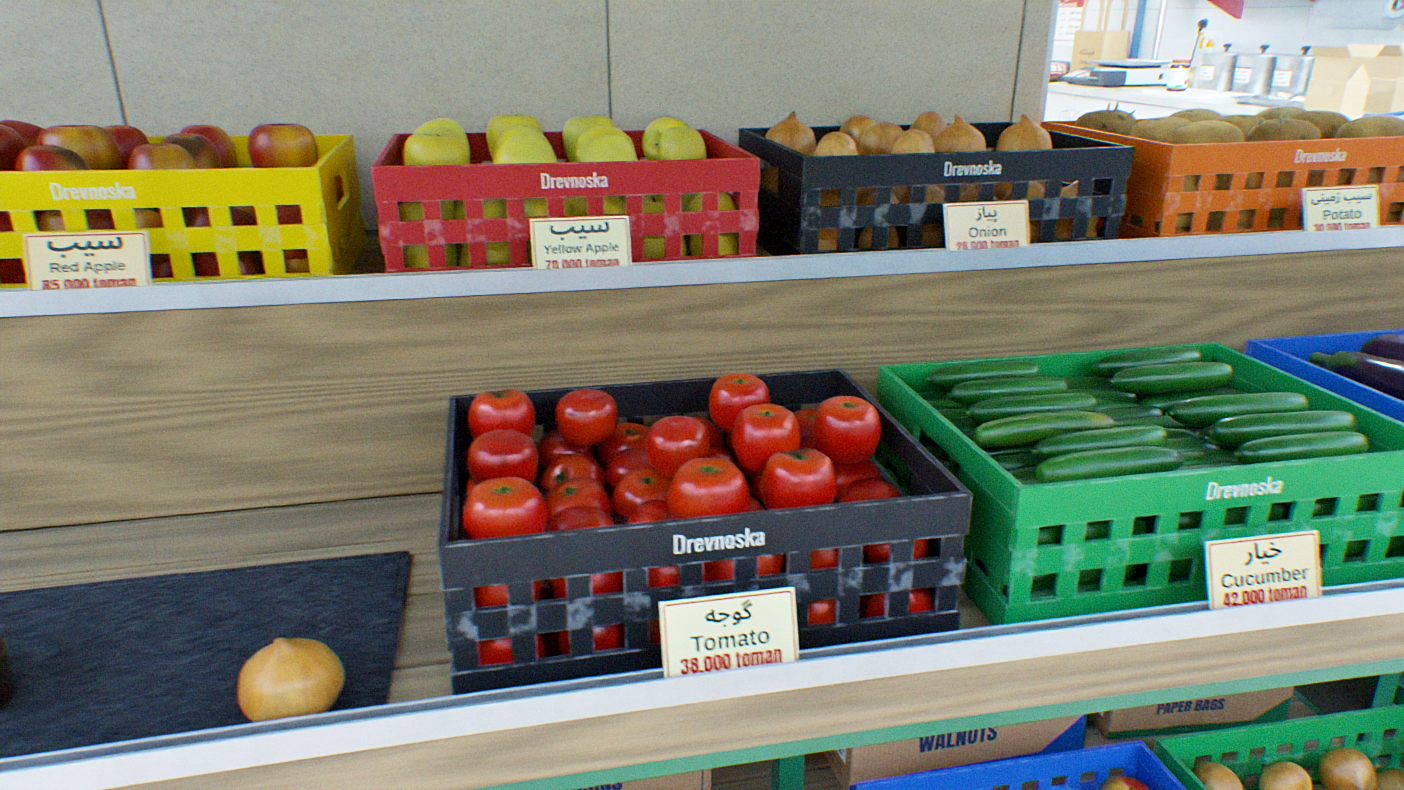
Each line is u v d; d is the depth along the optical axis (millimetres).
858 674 739
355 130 1317
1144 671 801
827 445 886
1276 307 1212
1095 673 791
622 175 1054
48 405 953
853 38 1413
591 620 738
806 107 1433
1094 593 835
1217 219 1245
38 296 917
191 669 777
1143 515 813
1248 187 1232
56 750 696
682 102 1393
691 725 725
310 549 965
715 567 773
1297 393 966
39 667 781
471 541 698
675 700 712
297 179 988
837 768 1453
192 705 737
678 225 1085
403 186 1011
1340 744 1425
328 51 1279
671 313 1052
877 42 1422
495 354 1027
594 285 1022
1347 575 884
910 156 1114
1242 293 1195
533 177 1035
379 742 672
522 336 1026
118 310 935
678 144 1184
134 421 975
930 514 769
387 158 1102
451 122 1224
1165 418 981
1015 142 1267
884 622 796
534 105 1354
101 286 934
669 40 1361
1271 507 860
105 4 1213
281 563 925
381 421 1026
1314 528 857
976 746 1450
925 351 1132
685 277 1039
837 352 1109
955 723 798
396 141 1228
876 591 784
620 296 1033
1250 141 1275
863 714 756
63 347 938
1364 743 1428
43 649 802
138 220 994
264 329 970
